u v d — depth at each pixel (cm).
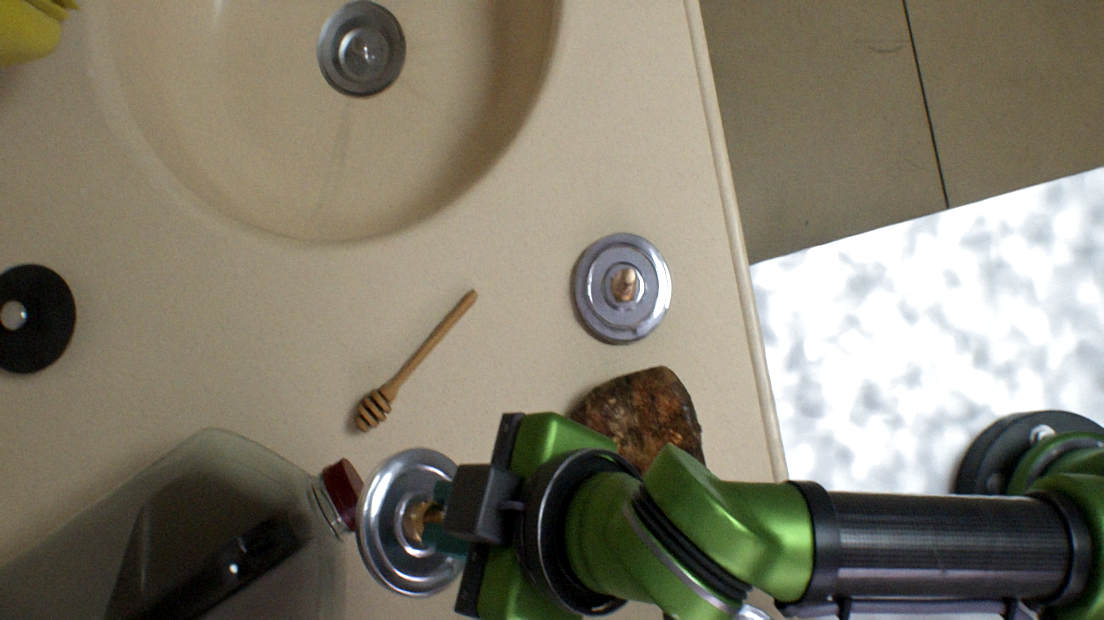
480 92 104.0
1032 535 45.2
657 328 85.6
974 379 103.9
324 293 85.8
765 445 84.5
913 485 102.6
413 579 62.9
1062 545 45.4
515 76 102.6
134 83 92.6
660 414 79.3
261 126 103.6
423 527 61.8
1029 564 44.9
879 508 43.9
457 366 85.2
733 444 84.5
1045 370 104.0
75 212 86.6
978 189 176.8
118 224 86.5
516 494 50.4
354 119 104.0
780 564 41.6
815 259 105.2
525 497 48.8
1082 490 46.4
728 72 179.1
